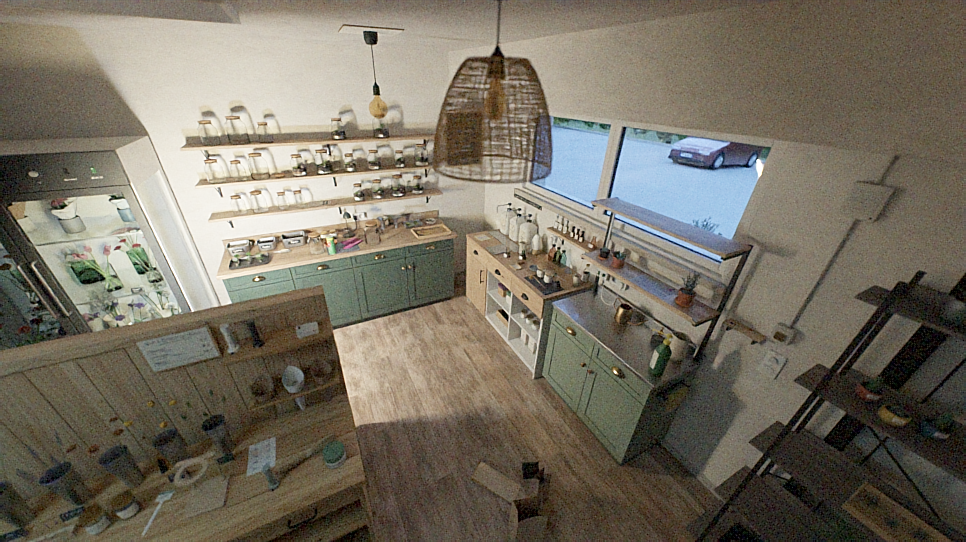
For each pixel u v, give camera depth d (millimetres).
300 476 1400
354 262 3314
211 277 3302
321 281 3258
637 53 1600
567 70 2010
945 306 1131
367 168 3434
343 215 3287
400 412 2739
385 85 3235
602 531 2039
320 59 2922
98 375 1237
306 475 1406
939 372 1417
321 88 3018
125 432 1372
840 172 1412
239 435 1554
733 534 1969
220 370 1435
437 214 4088
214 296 3288
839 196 1430
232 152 2937
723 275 1910
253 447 1503
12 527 1222
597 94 1852
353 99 3167
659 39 1496
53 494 1320
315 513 1366
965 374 1368
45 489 1332
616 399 2231
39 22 2036
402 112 3411
